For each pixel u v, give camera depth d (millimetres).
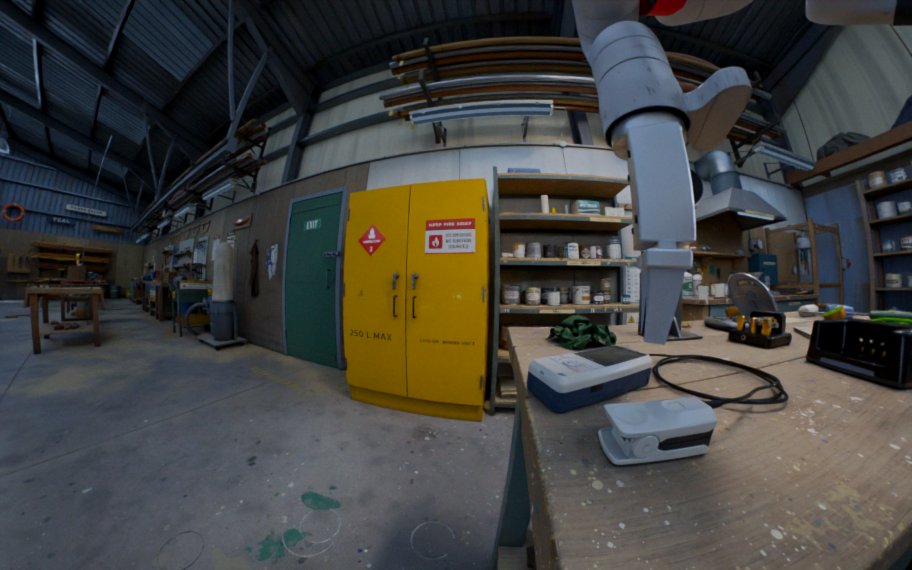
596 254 1409
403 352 1487
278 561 306
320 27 1832
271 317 2476
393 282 1474
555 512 58
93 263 2854
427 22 1973
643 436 72
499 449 1085
